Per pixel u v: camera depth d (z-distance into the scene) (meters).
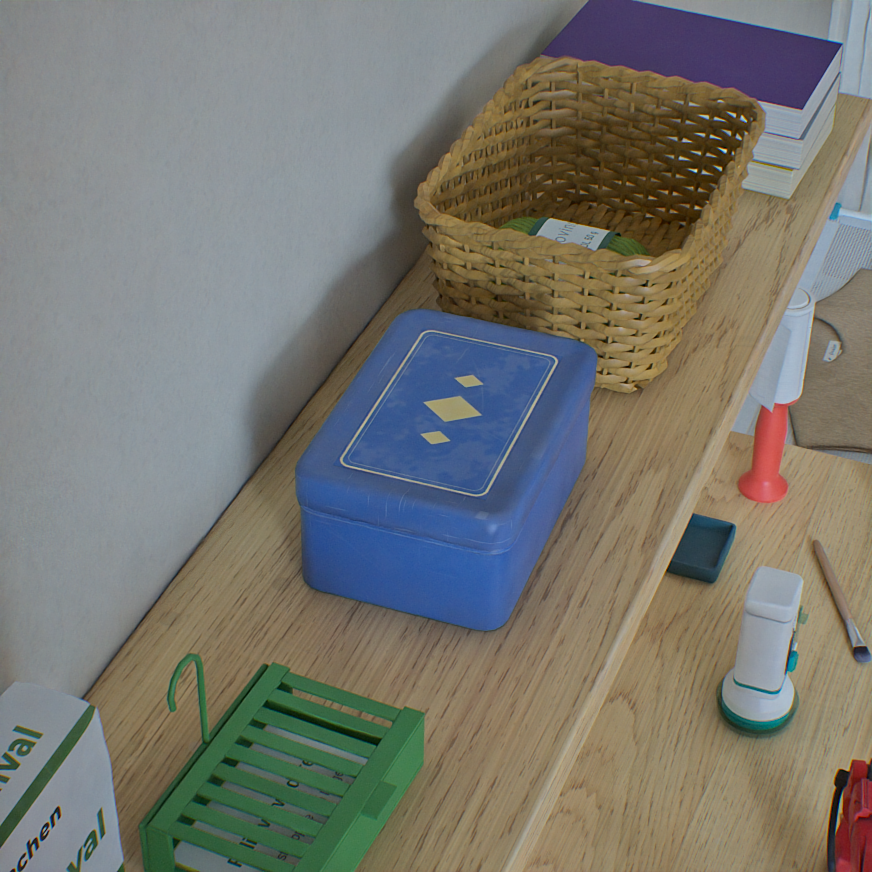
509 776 0.894
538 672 0.948
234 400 1.021
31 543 0.847
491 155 1.198
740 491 1.932
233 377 1.013
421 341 1.044
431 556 0.951
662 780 1.628
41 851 0.689
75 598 0.900
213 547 1.016
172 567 0.996
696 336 1.177
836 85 1.359
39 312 0.806
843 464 1.971
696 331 1.181
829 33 2.627
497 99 1.201
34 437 0.828
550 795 0.892
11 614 0.844
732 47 1.338
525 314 1.113
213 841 0.817
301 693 0.933
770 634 1.612
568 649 0.961
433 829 0.868
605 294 1.081
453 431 0.983
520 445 0.975
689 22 1.367
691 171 1.249
